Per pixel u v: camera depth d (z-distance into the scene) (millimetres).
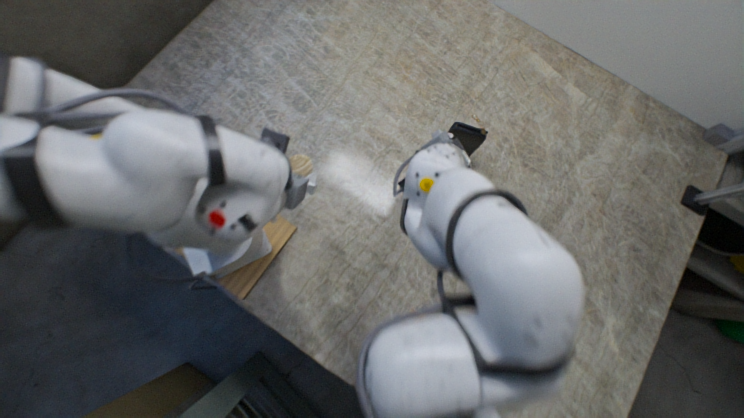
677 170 800
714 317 1492
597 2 740
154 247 1549
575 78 846
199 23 812
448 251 288
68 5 1205
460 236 272
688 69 746
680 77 770
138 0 1412
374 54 823
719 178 881
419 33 848
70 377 1395
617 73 849
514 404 250
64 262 1506
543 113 814
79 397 1380
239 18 823
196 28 808
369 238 708
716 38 670
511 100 817
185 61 783
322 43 821
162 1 1508
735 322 1544
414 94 803
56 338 1428
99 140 267
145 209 275
